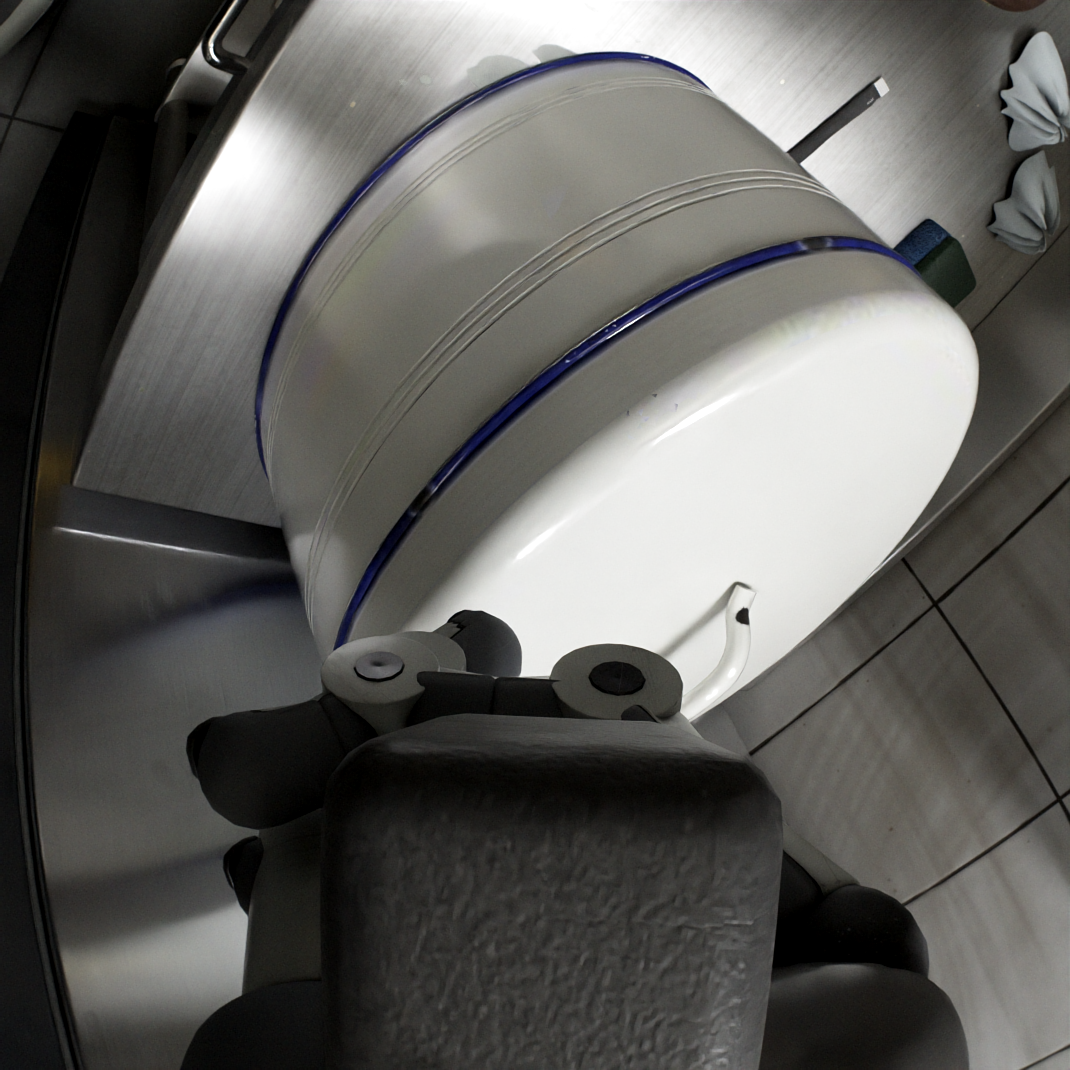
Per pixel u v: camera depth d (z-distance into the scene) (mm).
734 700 766
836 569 324
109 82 851
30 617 352
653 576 269
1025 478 588
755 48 352
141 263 448
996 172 474
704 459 234
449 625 209
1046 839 523
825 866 102
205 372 390
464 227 291
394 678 137
